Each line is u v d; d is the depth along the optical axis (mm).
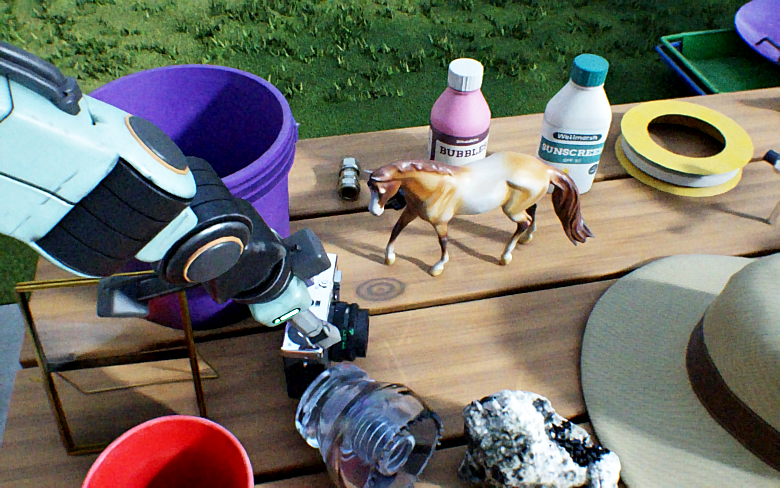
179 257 298
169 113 657
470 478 513
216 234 301
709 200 780
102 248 257
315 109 2203
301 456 547
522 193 624
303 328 456
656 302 652
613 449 548
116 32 2550
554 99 721
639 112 847
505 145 850
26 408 575
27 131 222
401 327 642
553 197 663
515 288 683
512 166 617
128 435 454
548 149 744
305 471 550
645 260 709
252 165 528
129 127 255
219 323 634
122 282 384
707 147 852
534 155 836
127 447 457
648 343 619
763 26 2347
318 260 407
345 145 845
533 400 511
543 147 748
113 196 248
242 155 688
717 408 542
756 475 521
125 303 399
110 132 246
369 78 2341
